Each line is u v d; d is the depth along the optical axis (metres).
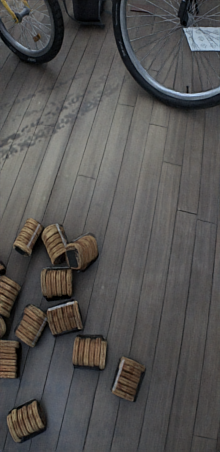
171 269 1.131
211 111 1.430
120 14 1.282
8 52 1.632
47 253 1.162
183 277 1.119
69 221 1.212
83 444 0.906
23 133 1.390
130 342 1.033
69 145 1.356
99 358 0.951
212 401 0.948
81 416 0.941
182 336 1.037
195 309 1.072
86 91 1.486
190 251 1.157
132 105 1.444
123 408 0.949
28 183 1.283
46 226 1.206
